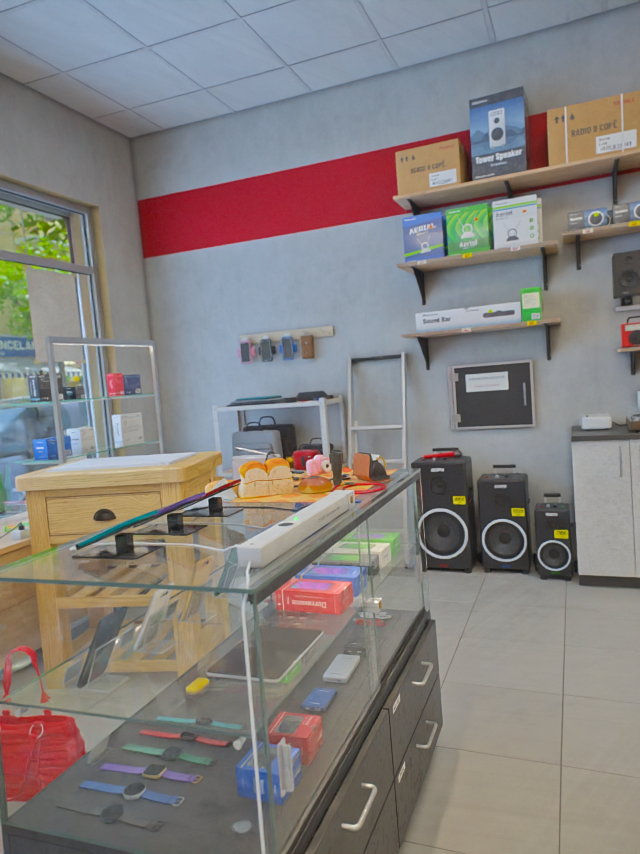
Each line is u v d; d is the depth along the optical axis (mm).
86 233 4594
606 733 2213
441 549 4013
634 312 3829
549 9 3657
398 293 4327
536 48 3883
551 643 2925
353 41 3800
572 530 4078
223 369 4874
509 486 3843
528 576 3840
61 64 3821
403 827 1684
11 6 3250
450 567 3990
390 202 4286
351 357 4452
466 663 2789
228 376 4864
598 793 1921
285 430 4580
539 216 3798
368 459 1901
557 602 3402
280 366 4699
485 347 4156
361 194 4352
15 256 3978
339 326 4502
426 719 1973
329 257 4478
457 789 1978
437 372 4285
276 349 4696
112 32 3524
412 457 4406
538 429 4089
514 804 1897
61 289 4348
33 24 3409
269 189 4590
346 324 4482
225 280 4791
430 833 1806
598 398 3946
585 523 3526
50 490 2793
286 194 4547
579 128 3565
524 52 3908
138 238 4991
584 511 3522
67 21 3399
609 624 3084
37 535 2819
